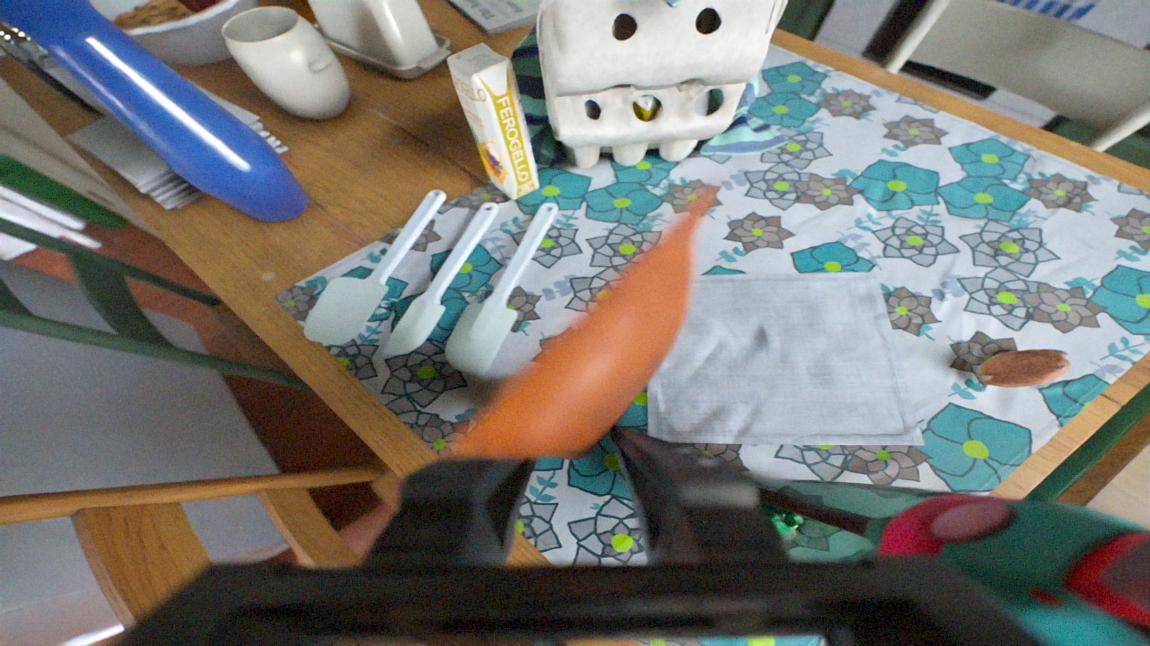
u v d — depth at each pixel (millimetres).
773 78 342
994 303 255
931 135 308
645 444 104
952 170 295
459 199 312
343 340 254
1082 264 261
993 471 219
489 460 86
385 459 241
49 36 181
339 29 363
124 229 1349
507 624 67
